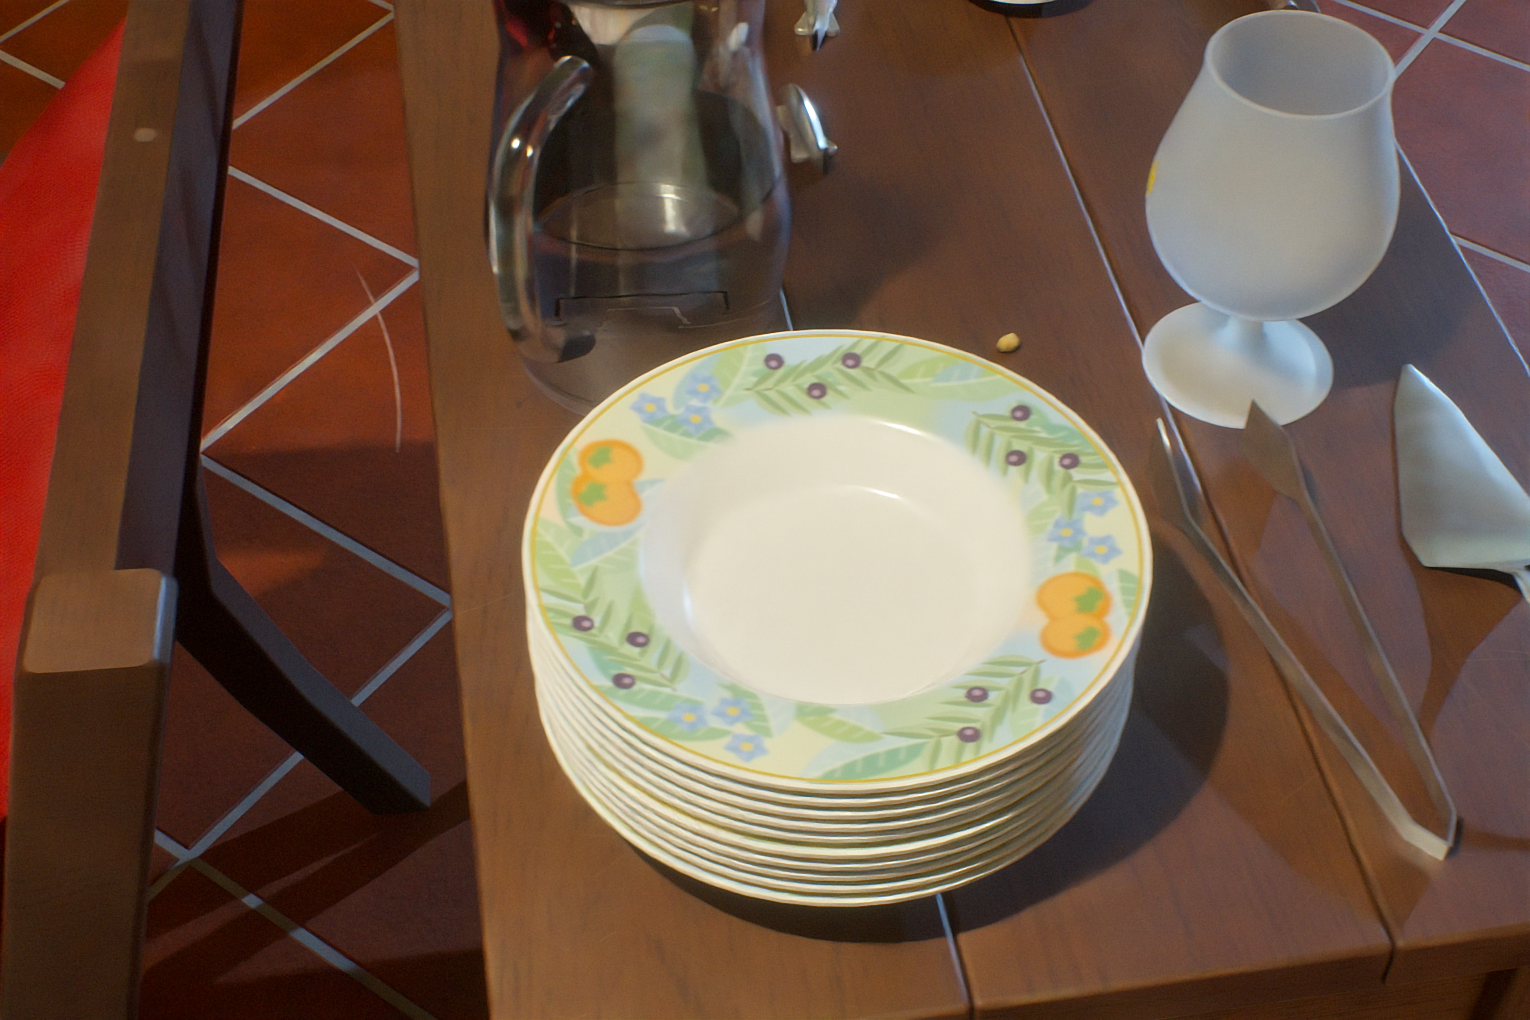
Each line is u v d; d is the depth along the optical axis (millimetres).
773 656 756
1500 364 951
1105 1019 758
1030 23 1120
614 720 704
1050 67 1095
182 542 1519
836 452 806
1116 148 1051
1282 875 775
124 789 696
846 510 802
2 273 1039
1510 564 858
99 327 771
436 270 991
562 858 779
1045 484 778
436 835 1738
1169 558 875
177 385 821
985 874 735
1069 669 719
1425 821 790
